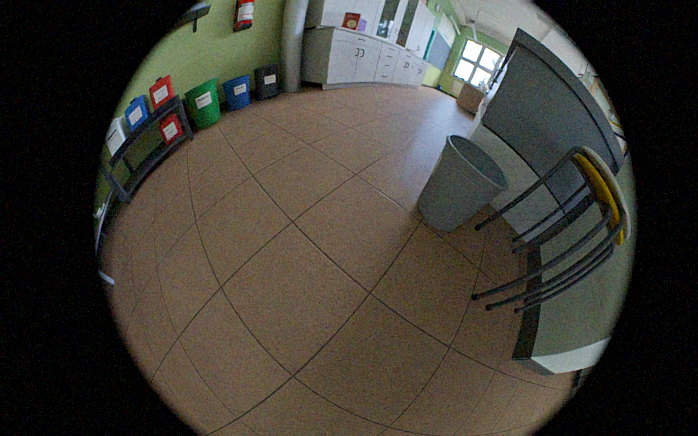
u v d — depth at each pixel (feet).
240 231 1.249
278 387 0.599
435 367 0.883
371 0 1.858
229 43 1.231
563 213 1.155
